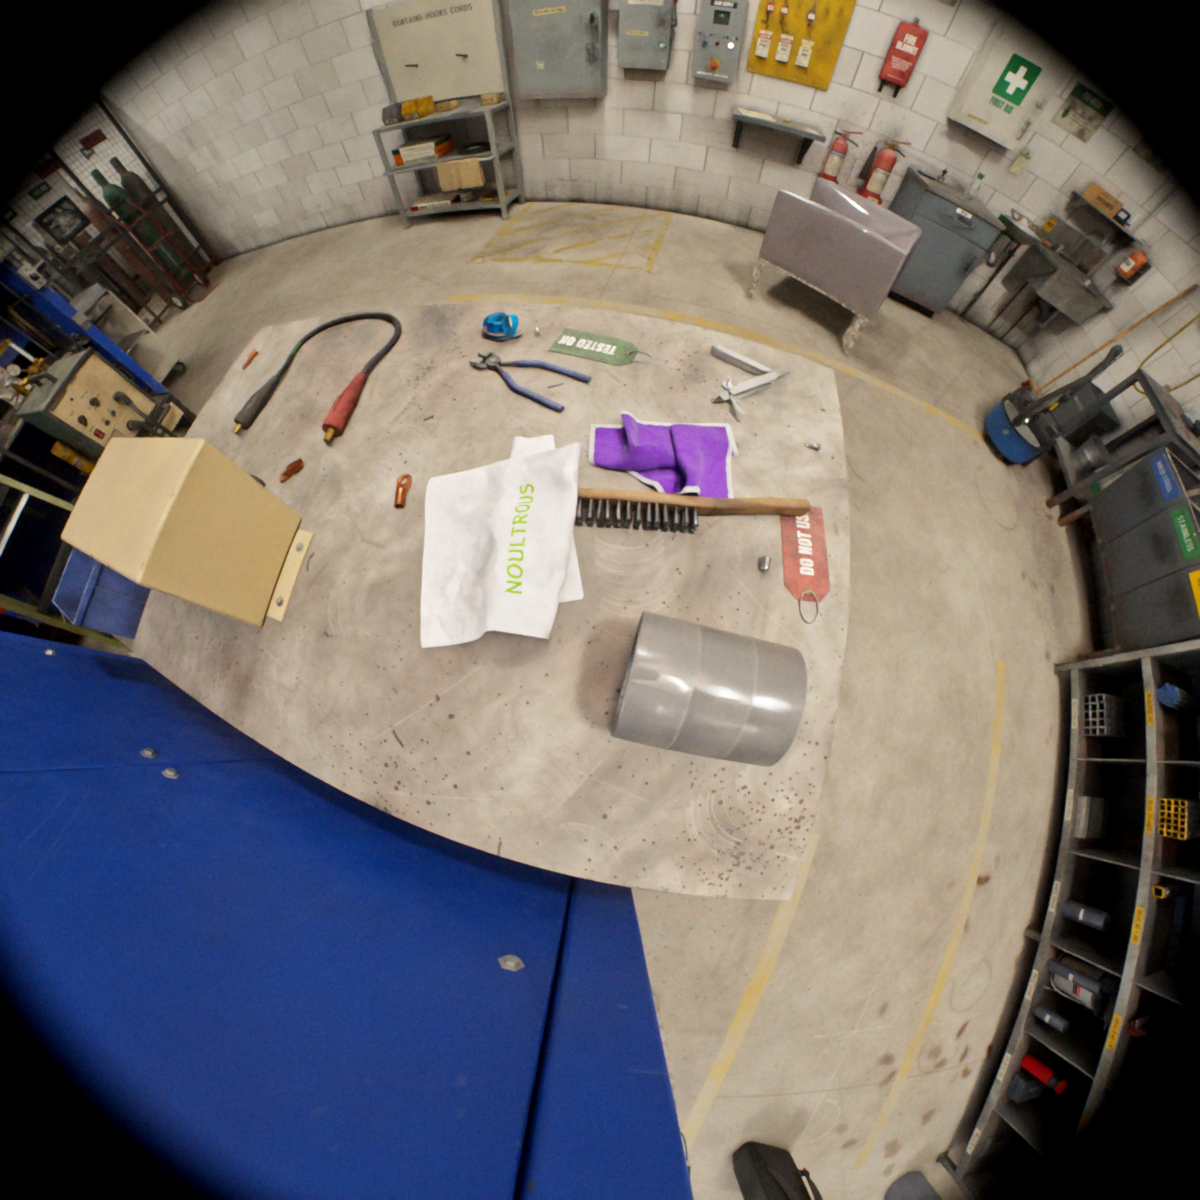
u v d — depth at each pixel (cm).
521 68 114.8
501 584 41.4
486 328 57.6
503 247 201.7
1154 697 70.9
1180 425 70.5
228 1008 9.8
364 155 175.3
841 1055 83.4
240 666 42.5
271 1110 6.3
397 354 56.6
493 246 202.8
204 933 13.4
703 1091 82.5
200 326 208.5
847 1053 83.5
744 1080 83.3
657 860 37.5
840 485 49.4
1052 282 118.1
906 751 120.5
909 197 131.8
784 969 99.0
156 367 162.1
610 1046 16.2
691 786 39.7
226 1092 6.0
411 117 136.7
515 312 58.7
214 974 11.2
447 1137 8.2
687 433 47.9
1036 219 108.3
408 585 45.5
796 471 49.7
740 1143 71.7
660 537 46.9
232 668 42.3
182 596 29.4
